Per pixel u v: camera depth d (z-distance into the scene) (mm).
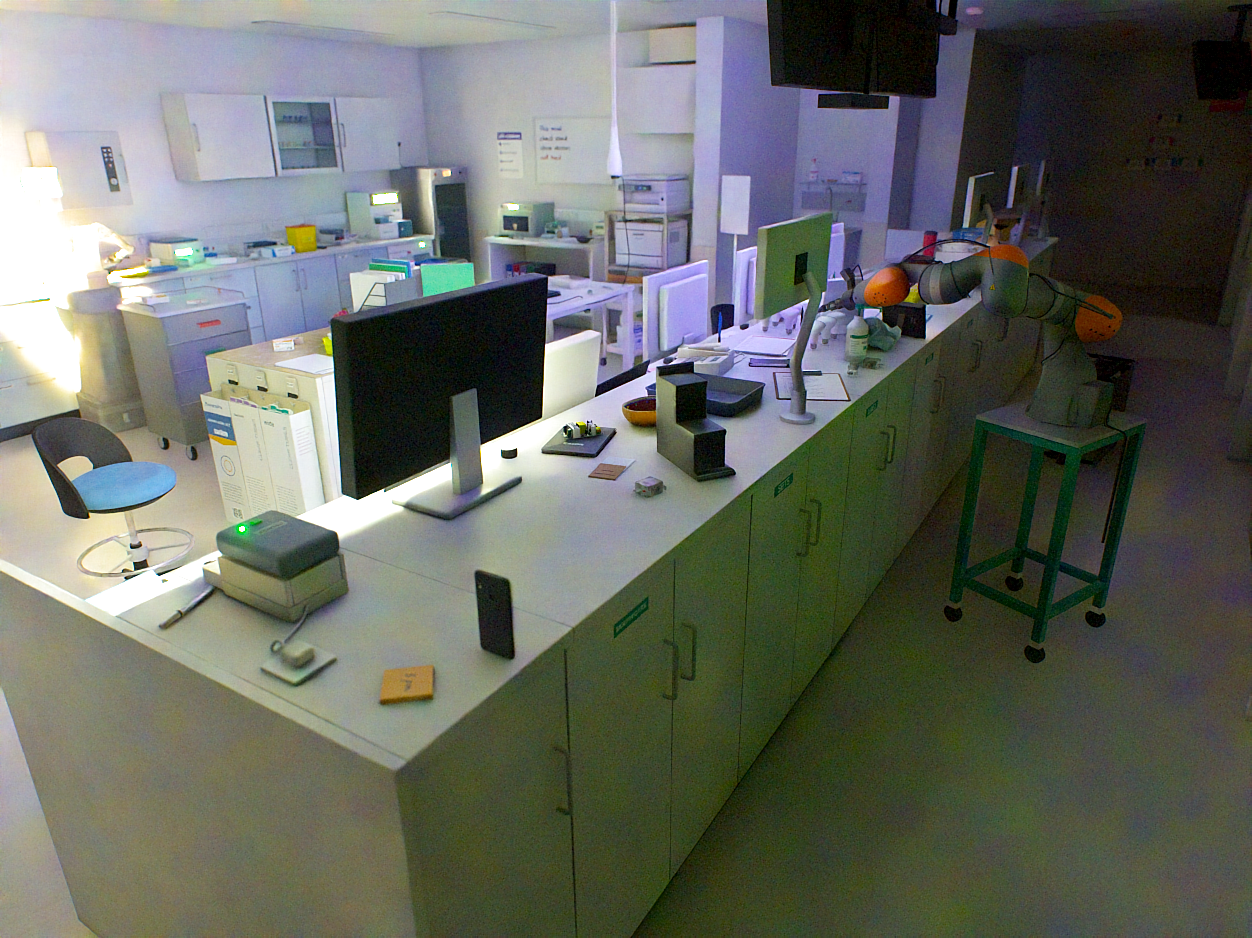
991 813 2464
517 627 1466
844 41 2974
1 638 1798
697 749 2125
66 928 2138
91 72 6051
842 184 7665
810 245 2383
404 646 1415
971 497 3206
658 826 2005
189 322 4921
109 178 6026
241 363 3757
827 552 2780
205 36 6682
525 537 1789
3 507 4560
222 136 6609
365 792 1196
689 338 3346
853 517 2974
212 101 6491
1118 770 2623
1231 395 6092
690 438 2051
